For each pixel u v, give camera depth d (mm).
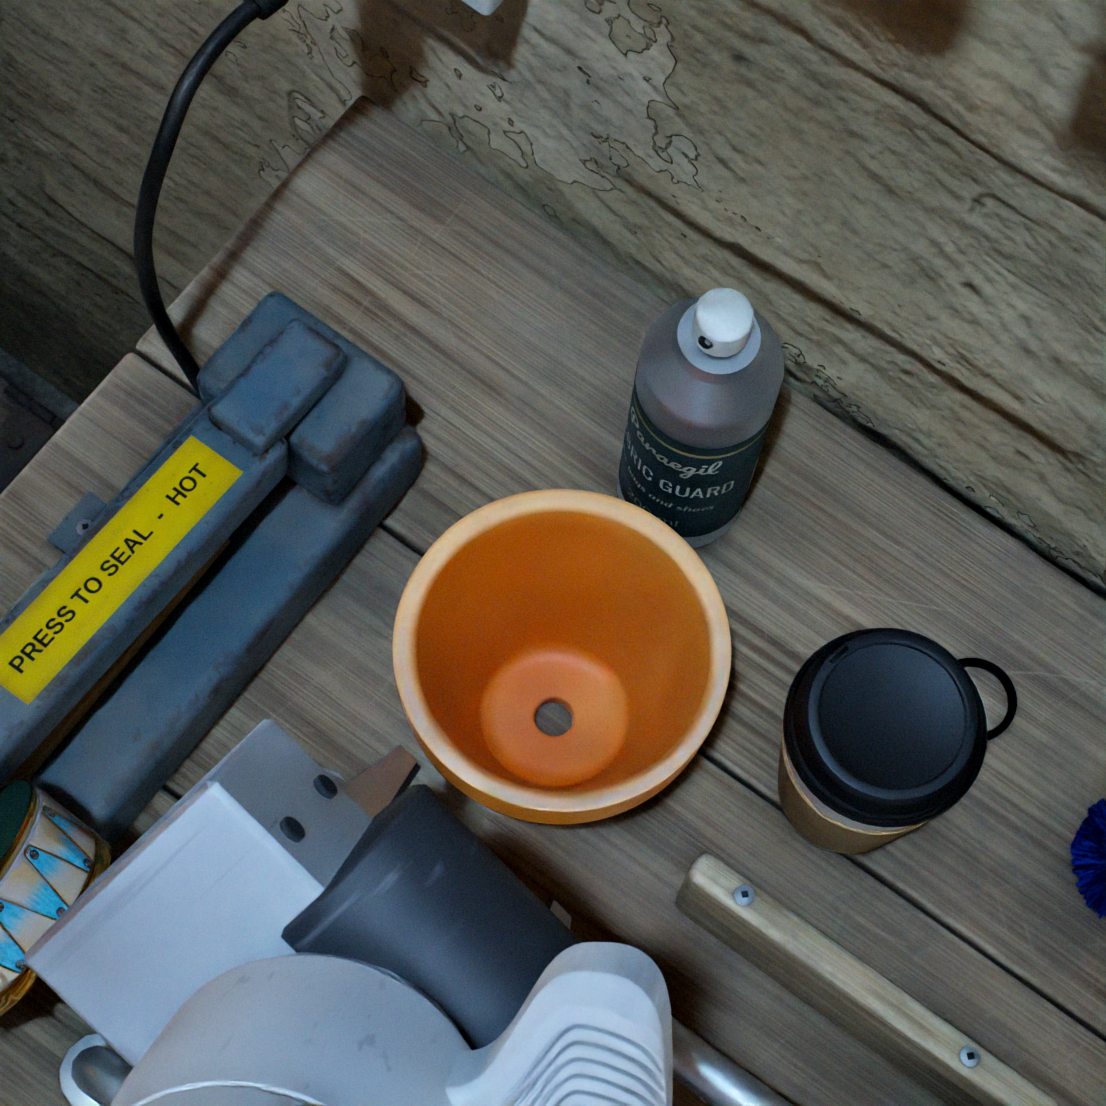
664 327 729
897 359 828
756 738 820
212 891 473
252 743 492
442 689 751
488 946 475
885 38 666
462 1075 447
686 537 827
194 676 772
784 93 725
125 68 1067
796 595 839
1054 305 737
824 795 714
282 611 787
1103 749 831
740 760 817
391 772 597
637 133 802
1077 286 715
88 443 833
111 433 835
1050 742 830
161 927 477
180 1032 437
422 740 713
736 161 777
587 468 848
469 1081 443
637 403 753
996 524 893
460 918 474
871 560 847
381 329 859
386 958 470
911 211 740
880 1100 783
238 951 476
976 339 780
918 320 793
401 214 875
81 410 837
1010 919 807
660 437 750
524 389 856
